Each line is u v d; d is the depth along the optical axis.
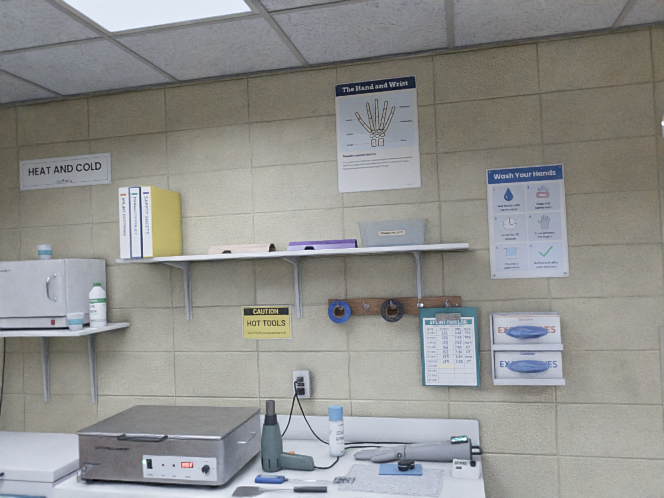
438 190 2.308
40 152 2.752
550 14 2.015
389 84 2.359
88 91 2.661
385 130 2.359
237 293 2.503
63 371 2.701
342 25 2.041
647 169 2.130
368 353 2.363
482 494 1.769
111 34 2.032
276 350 2.456
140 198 2.327
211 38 2.106
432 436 2.276
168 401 2.571
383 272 2.354
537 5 1.939
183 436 1.900
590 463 2.158
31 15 1.867
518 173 2.232
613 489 2.138
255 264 2.486
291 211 2.451
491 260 2.251
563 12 2.002
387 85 2.360
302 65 2.425
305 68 2.448
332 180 2.412
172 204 2.489
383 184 2.357
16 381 2.761
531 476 2.206
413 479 1.904
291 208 2.452
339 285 2.397
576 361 2.176
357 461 2.110
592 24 2.115
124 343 2.628
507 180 2.241
